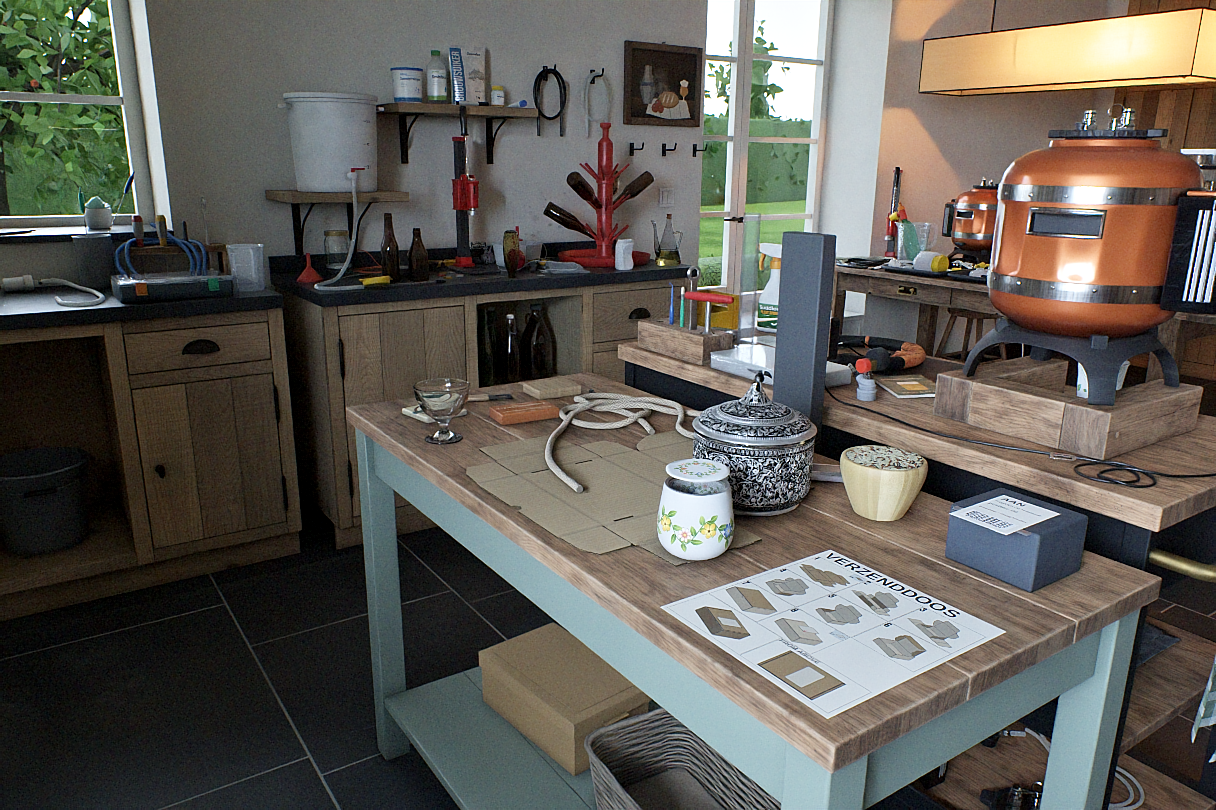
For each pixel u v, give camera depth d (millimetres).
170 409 2607
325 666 2325
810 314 1516
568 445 1559
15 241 2712
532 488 1354
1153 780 1676
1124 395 1412
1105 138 1354
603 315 3353
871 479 1215
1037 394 1412
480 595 2712
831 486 1385
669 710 1027
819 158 5136
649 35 3848
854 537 1198
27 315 2336
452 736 1792
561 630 1969
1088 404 1357
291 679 2266
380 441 1643
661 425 1692
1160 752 2023
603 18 3703
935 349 5542
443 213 3503
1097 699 1114
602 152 3489
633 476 1410
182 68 2883
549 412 1722
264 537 2855
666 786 1643
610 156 3499
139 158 3166
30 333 2366
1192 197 1278
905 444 1476
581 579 1095
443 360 3020
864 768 828
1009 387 1454
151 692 2204
